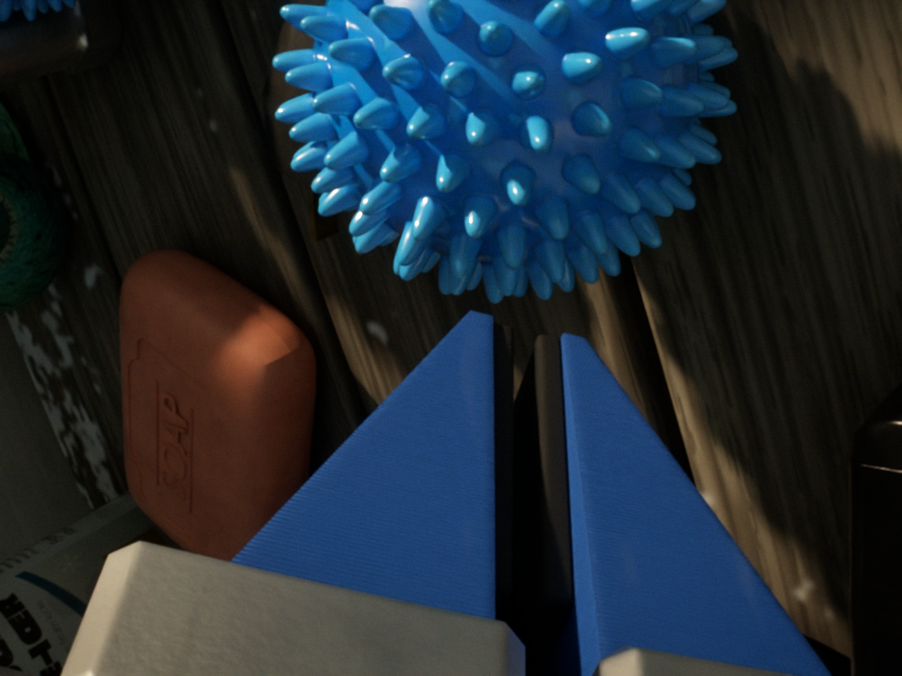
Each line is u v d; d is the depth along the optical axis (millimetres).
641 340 229
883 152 175
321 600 56
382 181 158
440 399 82
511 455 82
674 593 69
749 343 206
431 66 148
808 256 192
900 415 158
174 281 288
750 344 206
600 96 149
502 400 87
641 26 151
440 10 142
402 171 151
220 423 285
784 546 218
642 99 147
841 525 207
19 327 410
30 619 332
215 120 285
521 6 146
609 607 66
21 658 325
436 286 255
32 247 335
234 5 264
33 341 406
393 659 54
